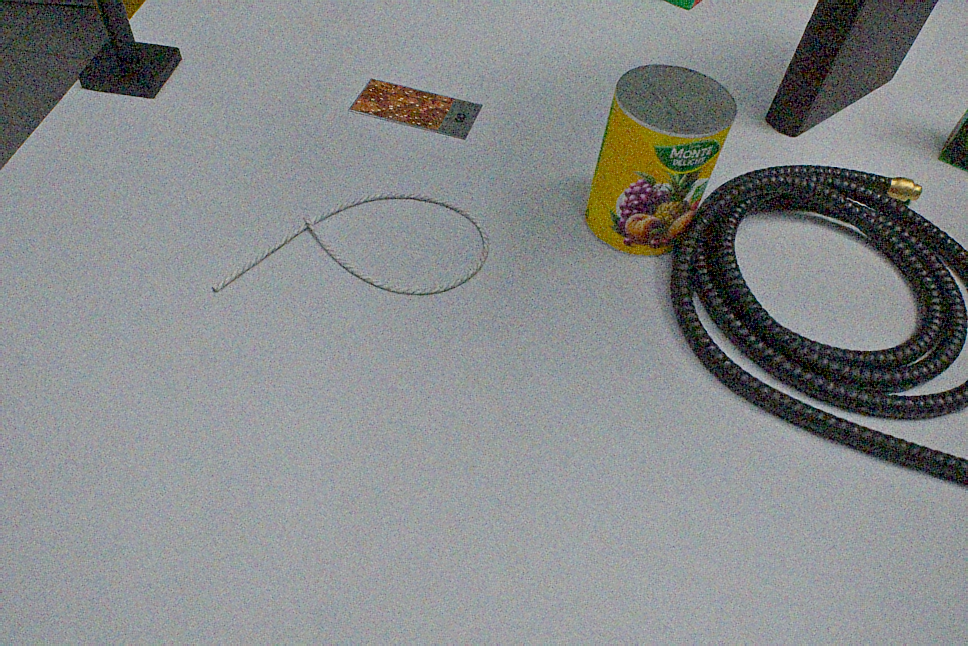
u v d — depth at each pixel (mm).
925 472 406
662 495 385
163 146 535
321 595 340
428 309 455
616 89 445
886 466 407
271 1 678
